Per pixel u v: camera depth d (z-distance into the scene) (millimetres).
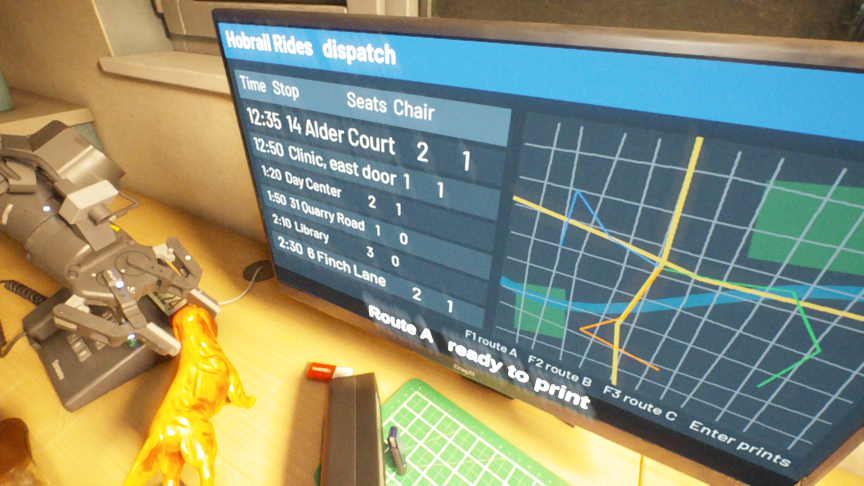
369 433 390
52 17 826
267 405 505
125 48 799
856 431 231
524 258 289
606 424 328
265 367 556
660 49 193
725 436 277
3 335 577
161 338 386
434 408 504
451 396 523
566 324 299
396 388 532
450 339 373
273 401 510
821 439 243
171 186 917
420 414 496
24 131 846
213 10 327
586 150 232
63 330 562
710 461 292
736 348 243
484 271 314
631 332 274
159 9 795
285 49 306
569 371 320
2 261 755
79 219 352
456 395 524
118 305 392
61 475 425
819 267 202
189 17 774
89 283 376
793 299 215
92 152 399
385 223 343
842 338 212
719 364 254
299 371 552
